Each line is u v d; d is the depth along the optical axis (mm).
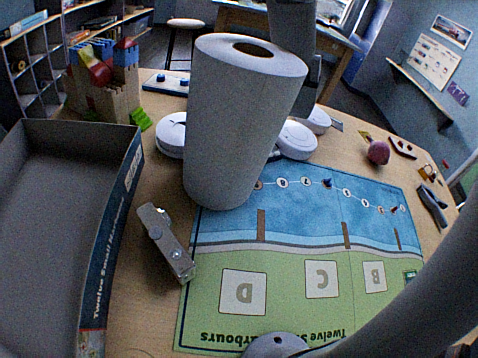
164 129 374
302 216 365
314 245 333
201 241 299
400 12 1728
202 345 208
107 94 314
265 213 353
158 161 372
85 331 135
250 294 265
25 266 188
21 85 886
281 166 429
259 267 293
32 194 258
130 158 279
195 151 256
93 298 168
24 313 146
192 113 224
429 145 1774
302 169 439
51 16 816
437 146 1647
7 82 664
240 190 303
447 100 1448
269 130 220
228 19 1263
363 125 670
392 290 298
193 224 313
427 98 1768
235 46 204
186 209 328
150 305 228
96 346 150
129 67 313
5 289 149
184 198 339
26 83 887
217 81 175
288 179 412
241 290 267
